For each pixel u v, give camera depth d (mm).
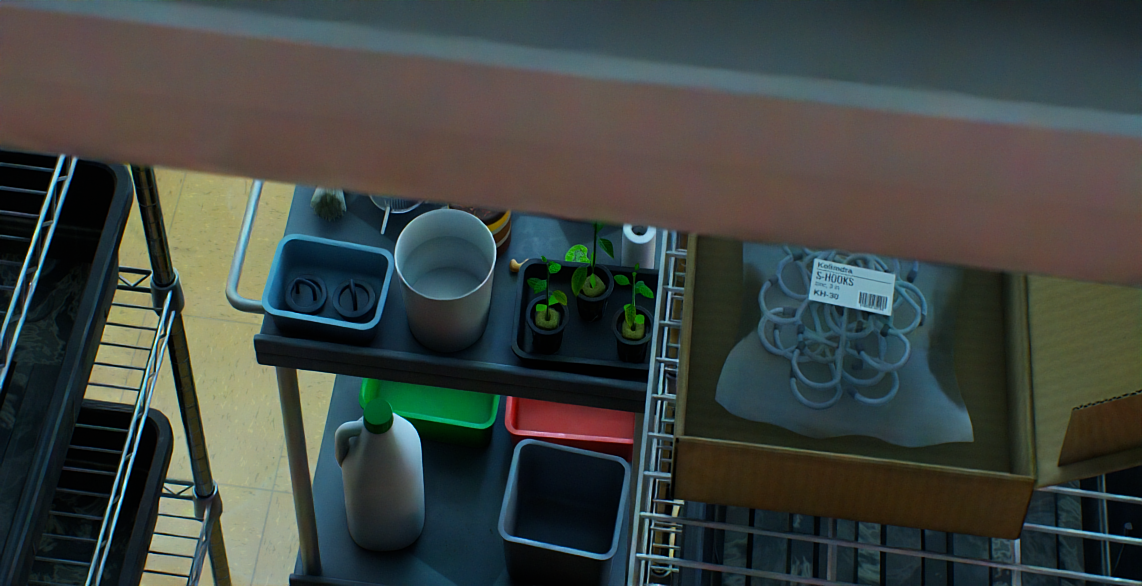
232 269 2638
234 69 306
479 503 3029
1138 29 352
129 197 2242
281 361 2560
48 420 2064
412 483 2883
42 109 327
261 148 327
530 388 2532
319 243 2599
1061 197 302
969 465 1186
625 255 2598
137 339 3573
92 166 2265
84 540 2142
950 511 1150
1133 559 1607
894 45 350
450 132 309
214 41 303
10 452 2188
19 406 2232
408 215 2686
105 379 3523
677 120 301
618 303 2602
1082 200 302
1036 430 1143
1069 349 1162
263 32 301
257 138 325
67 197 2296
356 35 301
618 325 2581
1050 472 1123
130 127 327
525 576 2937
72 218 2315
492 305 2602
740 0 355
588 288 2558
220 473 3415
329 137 322
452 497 3034
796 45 349
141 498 2476
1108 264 320
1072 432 1101
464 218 2546
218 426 3470
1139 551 1601
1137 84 345
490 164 321
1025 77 346
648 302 2603
